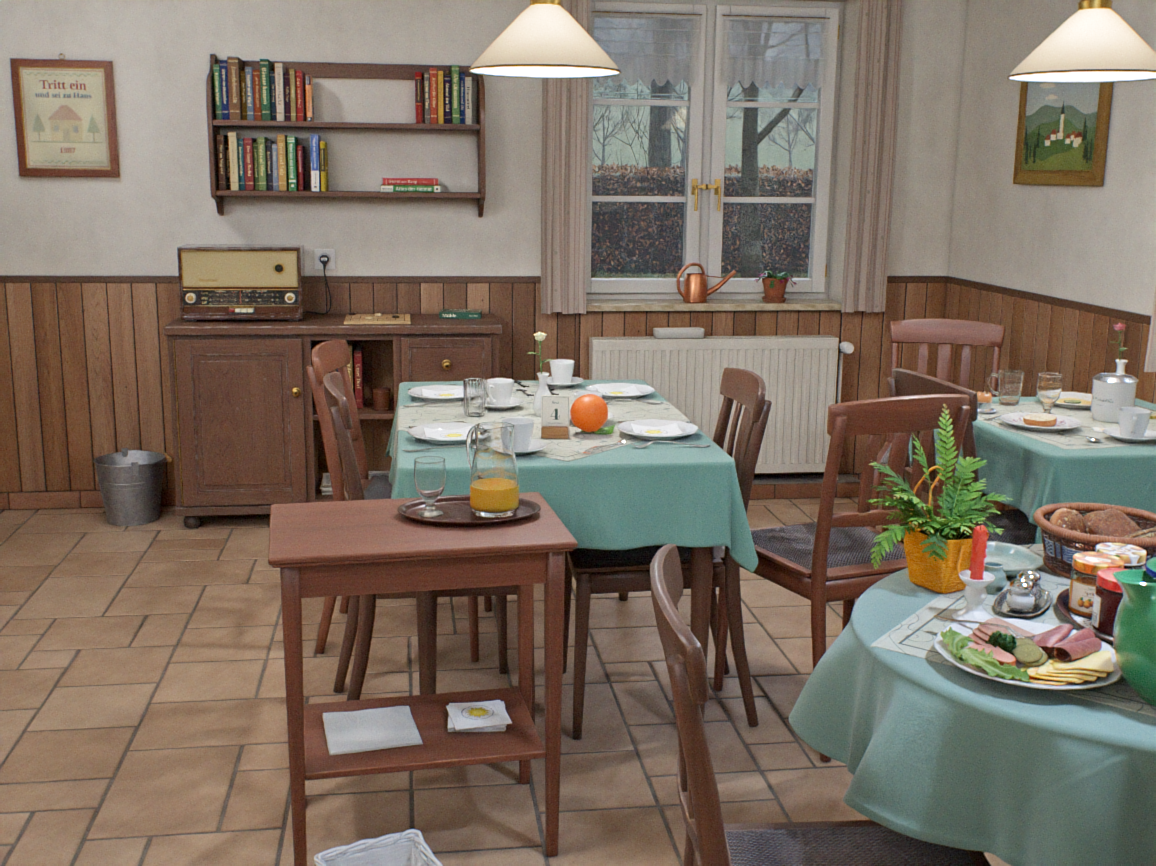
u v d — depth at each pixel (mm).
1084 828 1522
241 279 4881
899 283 5533
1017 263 4922
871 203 5355
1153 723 1565
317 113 5063
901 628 1877
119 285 5089
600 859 2618
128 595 4191
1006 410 3636
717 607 3537
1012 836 1599
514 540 2469
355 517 2619
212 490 4902
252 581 4346
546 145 5138
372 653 3712
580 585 3083
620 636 3869
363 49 5038
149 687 3455
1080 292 4467
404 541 2454
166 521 5066
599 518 2920
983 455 3397
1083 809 1524
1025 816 1587
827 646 3808
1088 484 3068
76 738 3144
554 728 2563
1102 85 4267
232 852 2631
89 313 5095
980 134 5221
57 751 3074
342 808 2814
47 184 4980
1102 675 1636
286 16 4974
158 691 3429
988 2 5135
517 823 2757
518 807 2826
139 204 5042
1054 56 3173
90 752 3070
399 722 2688
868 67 5227
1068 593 2006
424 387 3795
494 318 5132
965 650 1706
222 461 4883
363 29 5022
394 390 4938
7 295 5039
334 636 3845
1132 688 1628
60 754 3059
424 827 2736
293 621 2393
